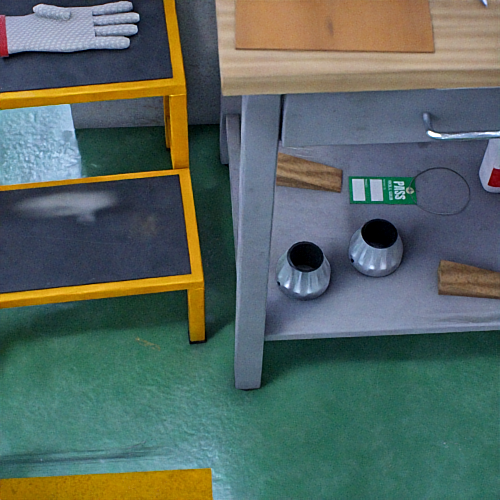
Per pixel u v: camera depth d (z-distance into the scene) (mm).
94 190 1957
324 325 1856
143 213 1933
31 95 1788
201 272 1875
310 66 1241
